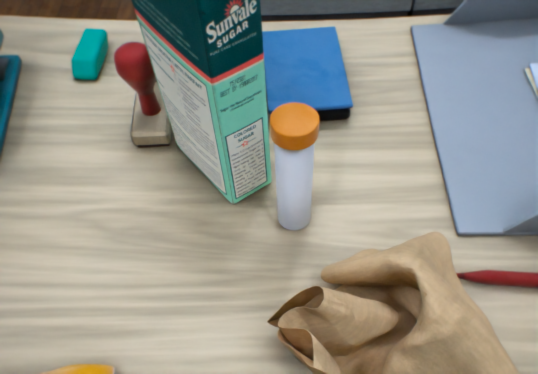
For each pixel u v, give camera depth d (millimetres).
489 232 343
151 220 361
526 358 295
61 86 450
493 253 337
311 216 360
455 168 377
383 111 423
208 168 359
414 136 404
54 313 320
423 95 433
